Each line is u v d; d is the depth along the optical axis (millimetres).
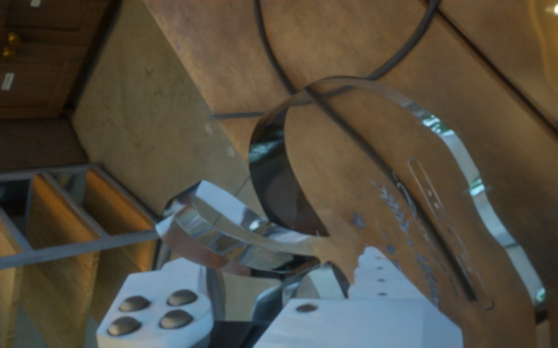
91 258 1661
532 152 238
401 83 281
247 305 1570
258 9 348
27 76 1972
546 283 236
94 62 2122
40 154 2082
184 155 1748
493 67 252
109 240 1646
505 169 246
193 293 120
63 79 2055
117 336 107
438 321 108
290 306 118
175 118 1774
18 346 2766
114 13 2006
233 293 1610
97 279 2038
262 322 122
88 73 2158
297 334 106
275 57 341
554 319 234
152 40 1846
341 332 104
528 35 237
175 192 1790
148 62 1867
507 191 246
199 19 392
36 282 1949
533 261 239
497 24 246
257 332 121
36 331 2605
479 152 254
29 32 1825
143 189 1920
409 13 276
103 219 1989
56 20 1852
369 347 98
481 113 253
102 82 2086
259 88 352
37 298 1949
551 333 235
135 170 1950
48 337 1897
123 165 2005
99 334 110
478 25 252
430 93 270
